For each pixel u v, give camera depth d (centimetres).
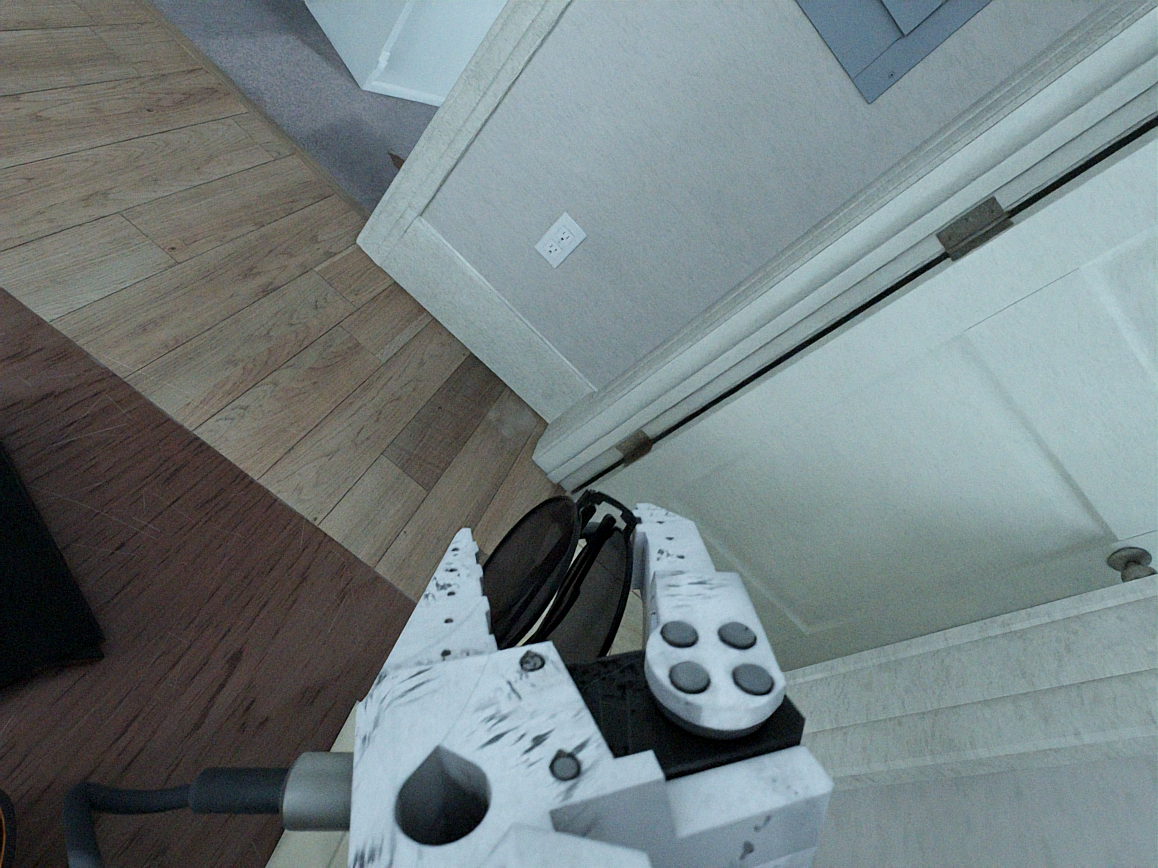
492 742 8.3
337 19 174.2
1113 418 100.4
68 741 18.6
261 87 148.6
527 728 8.5
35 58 110.9
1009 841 27.4
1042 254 88.9
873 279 102.1
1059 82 80.4
